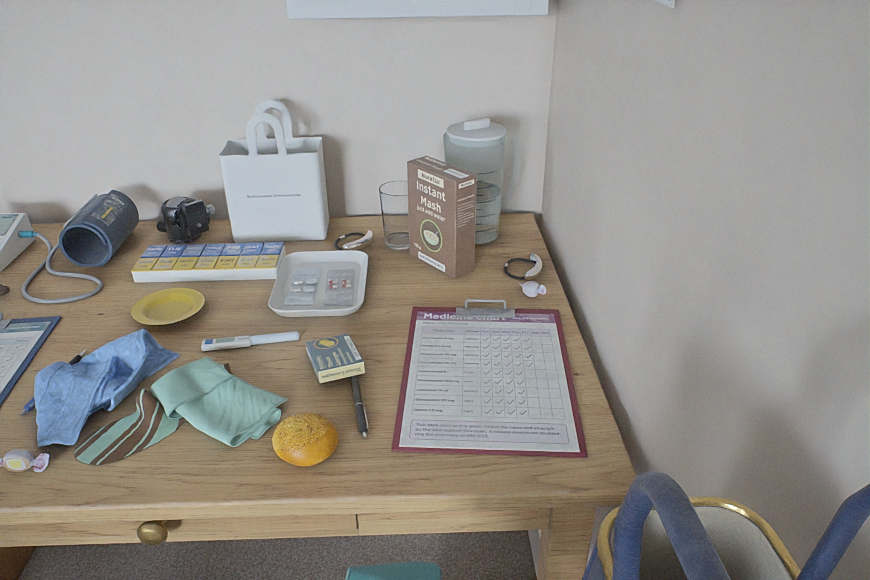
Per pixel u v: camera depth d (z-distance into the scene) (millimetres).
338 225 1343
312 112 1294
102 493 745
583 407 860
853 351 411
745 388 548
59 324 1042
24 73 1243
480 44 1241
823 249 438
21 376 930
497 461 780
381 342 990
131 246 1273
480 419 836
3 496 743
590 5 987
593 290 1010
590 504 749
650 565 418
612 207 903
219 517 743
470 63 1257
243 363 950
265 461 785
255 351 974
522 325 1017
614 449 795
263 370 935
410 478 759
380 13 1035
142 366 880
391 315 1053
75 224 1163
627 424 861
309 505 737
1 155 1318
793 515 482
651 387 769
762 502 525
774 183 496
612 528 378
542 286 1077
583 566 857
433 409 853
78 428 808
